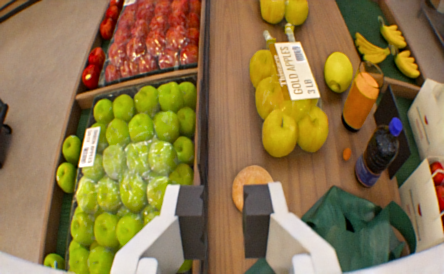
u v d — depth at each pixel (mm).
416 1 2537
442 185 516
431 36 2212
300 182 528
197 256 95
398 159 477
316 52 681
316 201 506
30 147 1763
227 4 782
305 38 706
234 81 644
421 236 533
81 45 2219
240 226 498
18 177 1652
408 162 723
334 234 440
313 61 667
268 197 93
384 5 1086
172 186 99
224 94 628
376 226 435
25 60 2272
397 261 55
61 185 714
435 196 486
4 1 2577
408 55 913
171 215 87
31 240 1441
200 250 94
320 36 711
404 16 2326
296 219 83
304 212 502
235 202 502
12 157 1736
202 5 785
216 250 481
